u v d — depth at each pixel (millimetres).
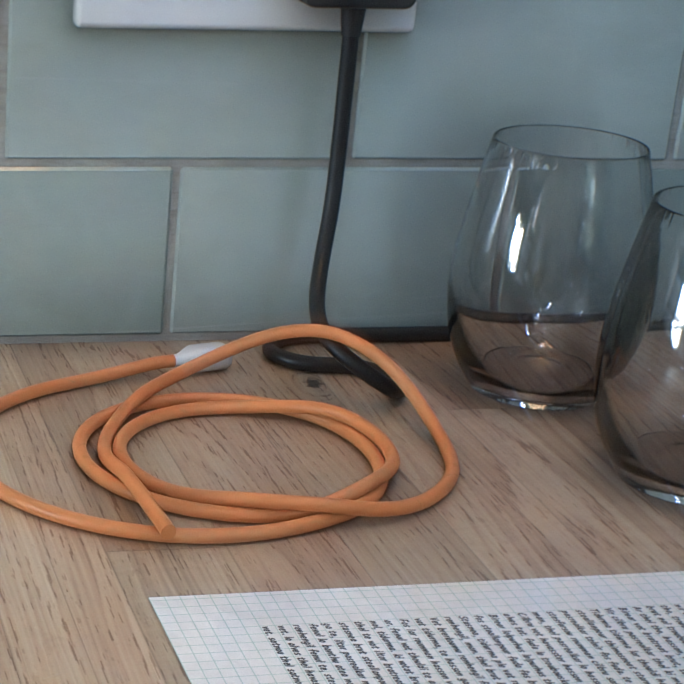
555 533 636
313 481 670
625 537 635
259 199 788
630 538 634
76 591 580
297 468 680
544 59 784
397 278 814
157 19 739
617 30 784
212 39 756
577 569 609
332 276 809
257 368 780
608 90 795
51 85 752
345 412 706
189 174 778
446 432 720
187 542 614
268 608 574
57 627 558
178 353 766
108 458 661
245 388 757
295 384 764
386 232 804
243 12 744
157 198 780
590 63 788
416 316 824
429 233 808
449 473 667
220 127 772
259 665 540
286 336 739
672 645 561
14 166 765
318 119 777
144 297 797
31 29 741
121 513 637
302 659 544
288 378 770
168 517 635
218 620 565
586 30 782
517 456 700
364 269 810
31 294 788
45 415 720
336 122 755
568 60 786
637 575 606
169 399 729
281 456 690
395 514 637
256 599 579
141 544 614
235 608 573
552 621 573
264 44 760
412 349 811
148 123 766
